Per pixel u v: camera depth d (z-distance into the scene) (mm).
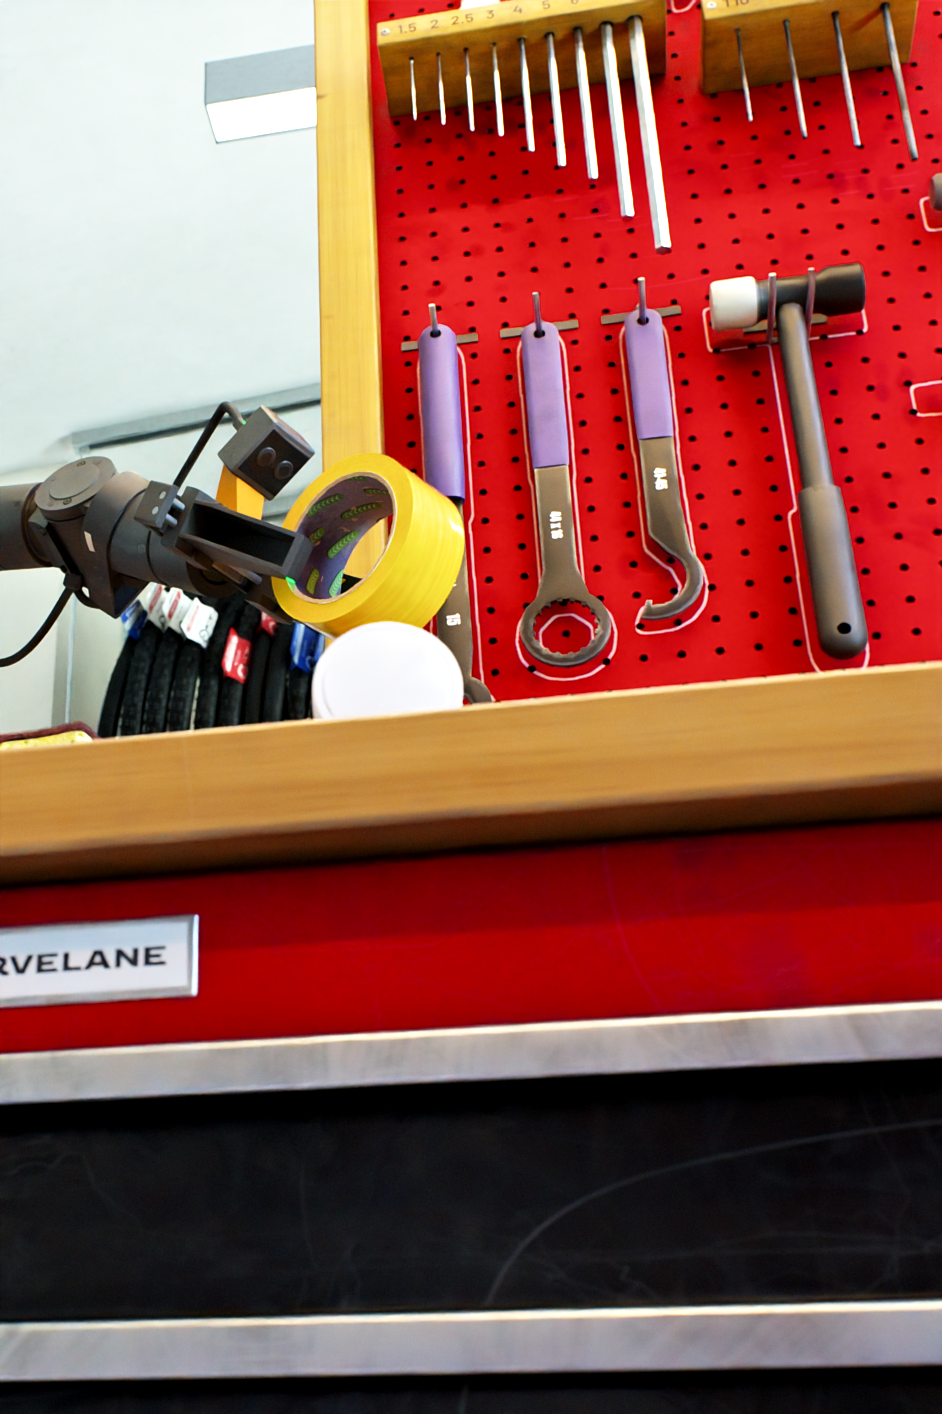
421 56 1459
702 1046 524
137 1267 554
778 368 1324
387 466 1005
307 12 3495
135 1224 560
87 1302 553
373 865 587
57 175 3823
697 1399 503
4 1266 564
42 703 4390
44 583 4547
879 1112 526
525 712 575
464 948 568
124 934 594
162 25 3499
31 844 594
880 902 545
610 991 551
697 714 561
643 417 1311
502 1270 530
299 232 4022
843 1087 531
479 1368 498
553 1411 510
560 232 1425
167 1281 550
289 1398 527
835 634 1180
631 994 549
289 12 3492
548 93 1492
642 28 1431
